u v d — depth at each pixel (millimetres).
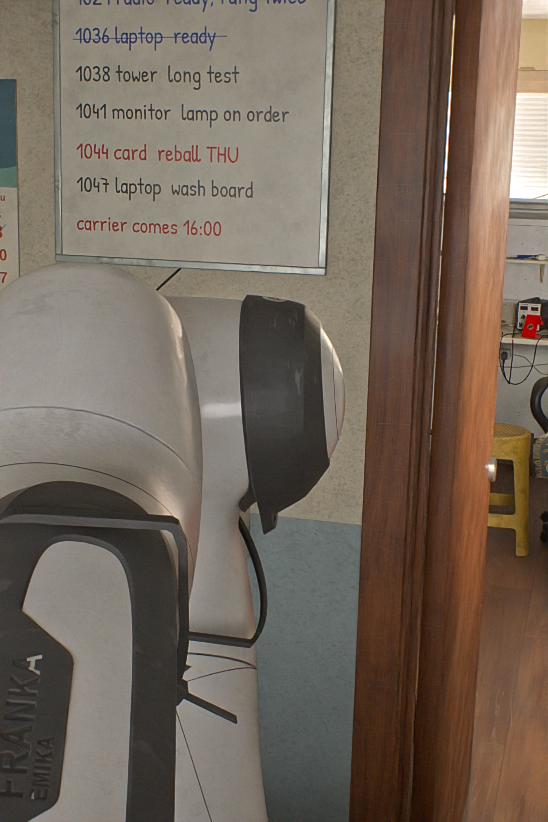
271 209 1799
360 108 1743
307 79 1746
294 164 1776
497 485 6047
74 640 318
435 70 1704
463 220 1866
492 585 4624
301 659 1943
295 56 1744
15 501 357
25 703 298
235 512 615
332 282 1805
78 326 458
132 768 295
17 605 322
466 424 2097
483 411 2430
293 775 1989
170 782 299
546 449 5079
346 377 1829
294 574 1917
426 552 1990
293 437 561
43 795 279
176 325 500
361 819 1956
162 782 297
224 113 1789
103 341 455
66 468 400
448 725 2235
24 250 1931
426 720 2050
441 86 1755
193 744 576
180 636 372
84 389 434
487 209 2153
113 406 434
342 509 1873
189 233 1841
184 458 450
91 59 1828
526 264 6404
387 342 1787
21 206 1917
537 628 4210
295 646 1941
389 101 1717
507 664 3903
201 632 600
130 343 461
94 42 1821
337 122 1756
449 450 1945
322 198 1771
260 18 1747
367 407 1816
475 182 1912
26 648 311
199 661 593
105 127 1843
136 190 1850
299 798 1994
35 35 1854
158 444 438
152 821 287
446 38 1739
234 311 579
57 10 1823
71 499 362
